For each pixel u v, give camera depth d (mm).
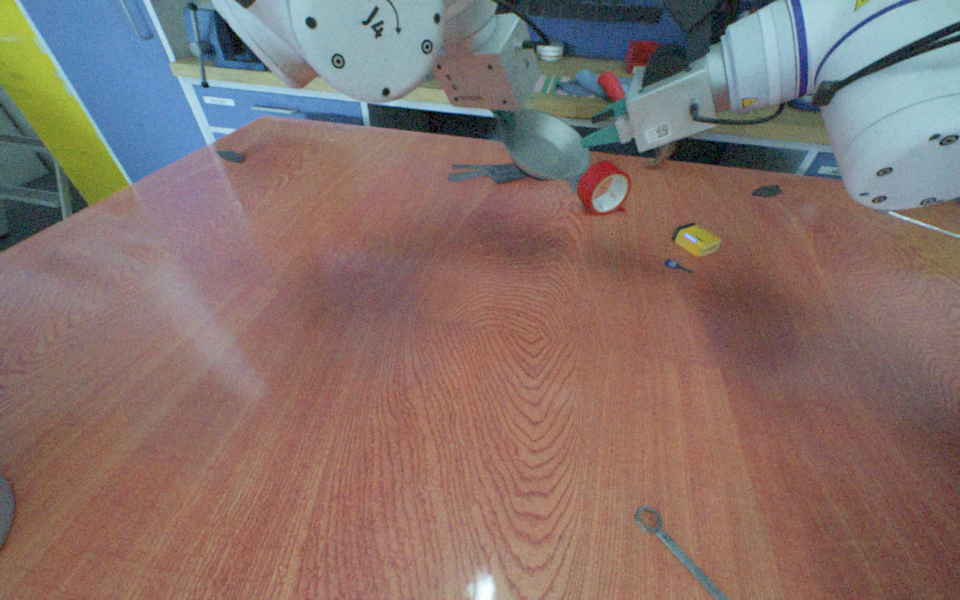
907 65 292
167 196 852
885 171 298
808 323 620
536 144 600
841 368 555
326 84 1219
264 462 434
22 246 707
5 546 369
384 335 576
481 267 701
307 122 1206
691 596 356
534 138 606
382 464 436
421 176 959
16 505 395
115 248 711
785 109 1110
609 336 587
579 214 847
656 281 687
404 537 384
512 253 735
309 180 926
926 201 317
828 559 380
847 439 475
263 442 451
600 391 515
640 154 1741
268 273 672
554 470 437
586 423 480
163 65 1338
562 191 923
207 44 1116
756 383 532
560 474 433
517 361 548
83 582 350
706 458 452
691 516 406
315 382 512
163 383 505
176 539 377
